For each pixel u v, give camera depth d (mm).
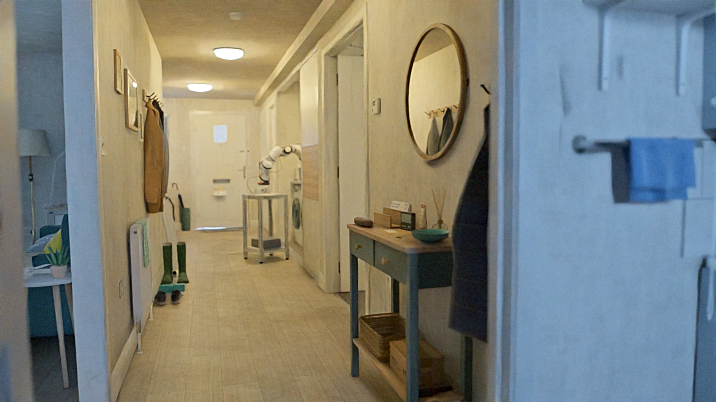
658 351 1323
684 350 1353
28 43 4710
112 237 2460
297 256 6074
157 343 3075
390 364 2173
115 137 2615
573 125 1195
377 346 2241
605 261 1249
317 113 4595
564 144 1191
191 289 4460
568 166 1198
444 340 2183
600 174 1228
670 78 1281
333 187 4272
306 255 5290
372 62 3014
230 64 5894
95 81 2094
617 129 1237
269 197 5689
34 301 2775
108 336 2198
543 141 1172
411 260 1800
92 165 2096
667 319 1326
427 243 1886
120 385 2440
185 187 8774
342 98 4202
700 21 1303
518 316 1167
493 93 1204
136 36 3508
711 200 1339
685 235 1317
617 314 1271
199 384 2487
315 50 4555
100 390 2154
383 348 2224
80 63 2059
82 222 2096
